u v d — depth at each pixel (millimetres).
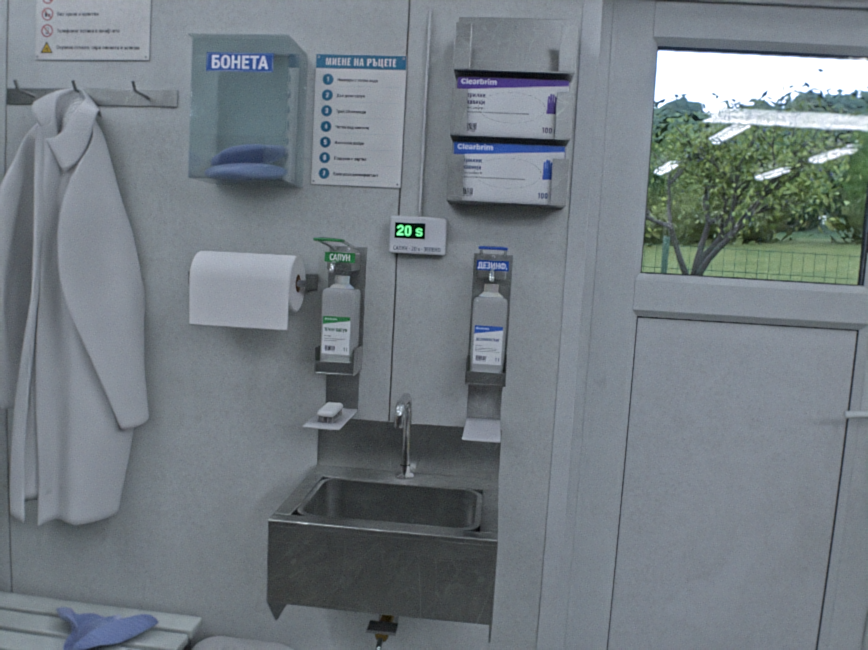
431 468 1647
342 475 1601
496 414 1621
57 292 1588
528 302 1593
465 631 1685
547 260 1580
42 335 1562
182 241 1657
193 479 1713
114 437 1623
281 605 1423
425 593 1298
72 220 1503
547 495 1633
